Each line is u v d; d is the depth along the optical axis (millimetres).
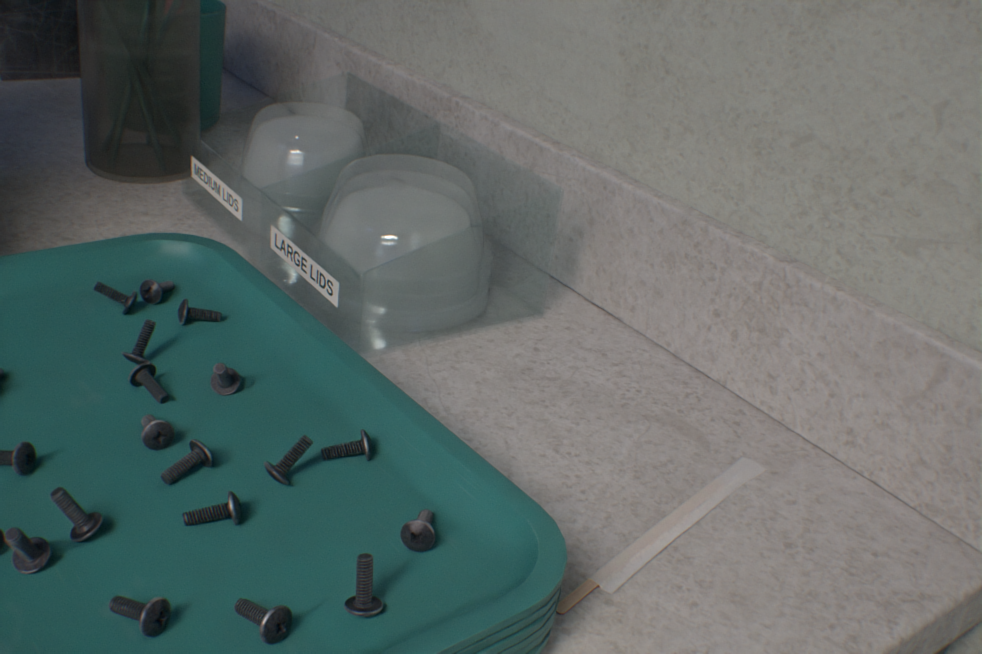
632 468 523
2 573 360
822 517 505
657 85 631
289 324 525
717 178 607
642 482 513
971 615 488
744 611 437
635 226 642
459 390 570
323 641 352
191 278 580
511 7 727
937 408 497
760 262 568
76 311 533
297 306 536
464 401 560
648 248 636
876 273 533
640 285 648
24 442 407
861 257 539
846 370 536
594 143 687
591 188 667
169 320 537
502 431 538
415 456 447
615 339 648
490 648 353
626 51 646
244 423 462
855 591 458
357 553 394
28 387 465
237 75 1072
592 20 665
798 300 552
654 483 514
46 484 407
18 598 351
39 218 702
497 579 387
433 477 437
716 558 467
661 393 595
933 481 507
